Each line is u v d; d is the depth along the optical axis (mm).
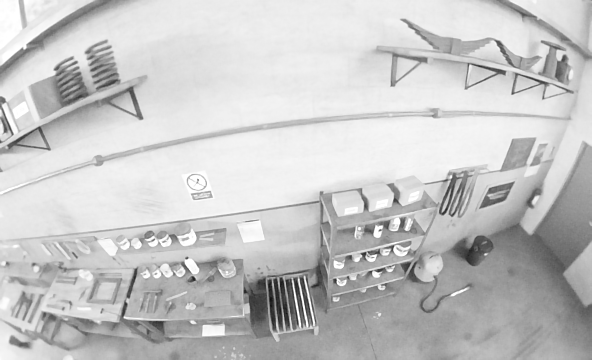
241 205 1936
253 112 1477
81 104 860
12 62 744
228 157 1649
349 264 2172
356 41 1272
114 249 2043
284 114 1520
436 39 1087
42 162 1303
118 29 959
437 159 1958
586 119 1592
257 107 1461
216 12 1053
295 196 1965
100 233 1885
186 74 1245
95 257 2089
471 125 1773
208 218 1970
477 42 1077
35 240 1786
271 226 2140
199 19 1058
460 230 2823
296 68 1341
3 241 1680
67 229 1780
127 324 1869
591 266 1584
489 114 1631
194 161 1620
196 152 1580
